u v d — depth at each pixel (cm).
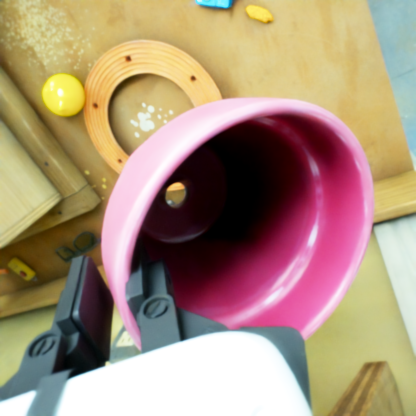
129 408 6.5
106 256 13.5
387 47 113.7
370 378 21.5
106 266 13.7
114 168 59.7
